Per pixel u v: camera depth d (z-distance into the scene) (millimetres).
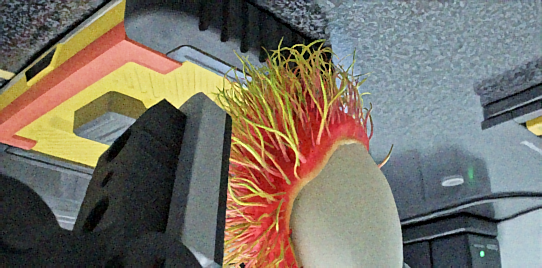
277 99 108
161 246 57
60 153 368
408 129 430
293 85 118
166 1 215
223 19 239
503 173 572
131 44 233
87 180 527
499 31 289
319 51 127
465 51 311
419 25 283
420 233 788
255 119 117
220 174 78
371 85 352
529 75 342
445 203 692
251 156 112
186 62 255
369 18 277
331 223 96
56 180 525
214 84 280
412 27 285
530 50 310
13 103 300
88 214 72
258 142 112
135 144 75
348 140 110
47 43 283
